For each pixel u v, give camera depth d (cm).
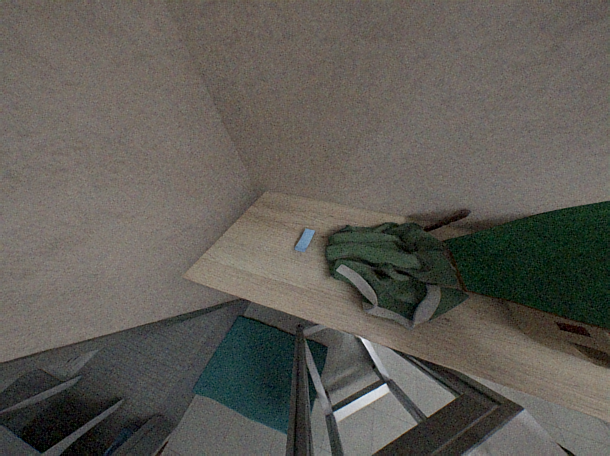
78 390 66.8
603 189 19.7
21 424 60.5
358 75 16.1
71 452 56.5
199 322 84.6
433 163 22.8
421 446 17.6
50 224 14.0
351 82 16.8
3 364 14.5
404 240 29.5
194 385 68.5
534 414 65.2
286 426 60.9
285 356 75.4
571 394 17.5
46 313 16.0
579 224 16.1
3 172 11.2
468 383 23.0
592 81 12.6
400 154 22.9
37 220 13.3
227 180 33.1
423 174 25.0
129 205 18.9
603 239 14.6
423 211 33.6
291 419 26.6
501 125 16.7
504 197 24.8
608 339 15.1
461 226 34.8
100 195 16.2
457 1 11.0
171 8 15.3
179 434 59.9
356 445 59.0
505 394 68.9
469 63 13.4
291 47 15.6
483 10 11.1
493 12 11.0
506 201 25.4
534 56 12.2
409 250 26.8
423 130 19.2
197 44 17.4
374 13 12.4
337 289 24.8
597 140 15.7
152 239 23.2
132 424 61.0
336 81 17.1
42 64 11.0
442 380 25.5
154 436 55.7
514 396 68.6
